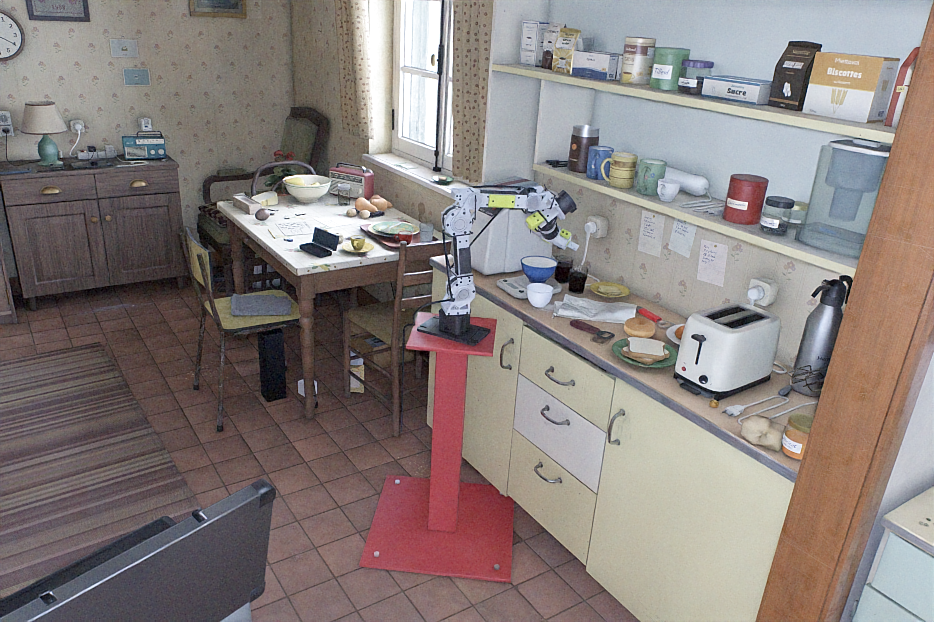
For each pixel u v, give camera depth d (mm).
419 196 3726
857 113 1671
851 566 1519
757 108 1810
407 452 3110
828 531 1510
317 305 4505
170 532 1434
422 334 2344
